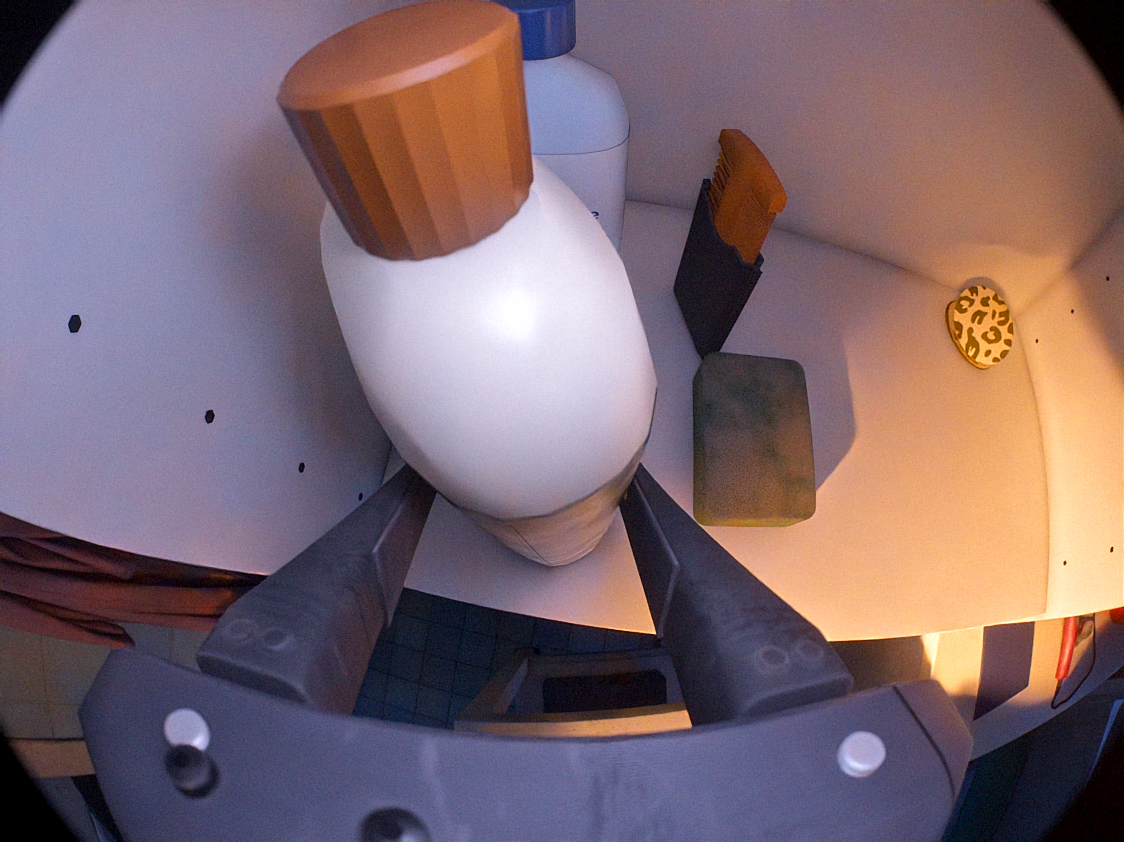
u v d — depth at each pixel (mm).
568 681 912
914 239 283
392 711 1117
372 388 68
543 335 60
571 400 63
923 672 384
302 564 67
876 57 159
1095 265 163
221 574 636
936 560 233
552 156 161
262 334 142
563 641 1195
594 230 70
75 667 269
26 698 141
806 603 232
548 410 62
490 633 1206
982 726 317
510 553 250
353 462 229
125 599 348
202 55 68
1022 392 273
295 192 140
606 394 65
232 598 577
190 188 89
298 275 157
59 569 269
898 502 249
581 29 203
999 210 210
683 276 272
